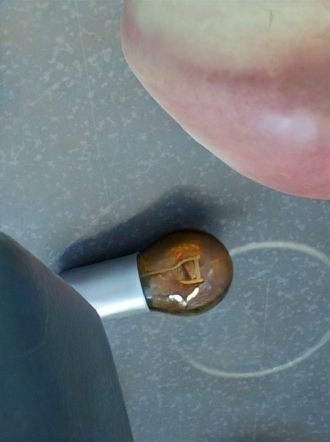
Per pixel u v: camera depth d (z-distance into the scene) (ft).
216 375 1.092
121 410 0.199
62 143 0.892
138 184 0.930
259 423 1.148
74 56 0.844
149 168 0.922
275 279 1.024
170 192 0.941
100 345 0.196
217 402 1.117
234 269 1.008
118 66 0.856
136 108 0.883
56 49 0.838
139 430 1.124
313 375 1.116
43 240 0.951
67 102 0.869
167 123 0.897
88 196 0.929
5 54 0.834
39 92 0.859
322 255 1.015
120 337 1.038
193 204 0.953
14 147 0.887
